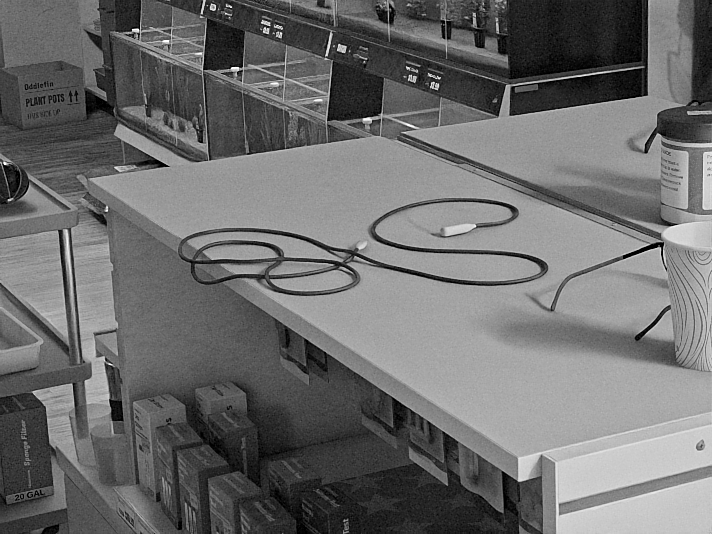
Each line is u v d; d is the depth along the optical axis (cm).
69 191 729.6
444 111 533.4
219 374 234.2
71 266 382.3
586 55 435.3
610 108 249.5
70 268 382.3
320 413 242.3
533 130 238.3
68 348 400.0
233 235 195.3
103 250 644.7
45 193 396.1
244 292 179.9
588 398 144.7
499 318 164.8
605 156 222.8
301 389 240.1
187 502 213.1
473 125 242.7
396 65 477.0
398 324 164.3
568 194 206.0
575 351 155.4
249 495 200.8
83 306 582.8
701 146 187.0
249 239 193.5
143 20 691.1
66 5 875.6
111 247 225.6
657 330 159.8
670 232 151.1
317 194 210.8
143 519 221.4
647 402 143.3
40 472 400.8
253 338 235.1
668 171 190.0
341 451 240.1
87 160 781.1
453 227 191.0
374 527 216.9
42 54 876.3
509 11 423.0
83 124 853.1
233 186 216.1
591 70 436.9
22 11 866.9
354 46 499.5
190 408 233.6
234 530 200.9
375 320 165.7
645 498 137.5
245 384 236.3
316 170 222.1
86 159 783.0
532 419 140.9
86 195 688.6
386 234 193.2
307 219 200.4
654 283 172.9
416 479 229.9
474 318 165.1
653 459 136.9
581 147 227.9
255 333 235.1
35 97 846.3
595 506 135.7
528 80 429.8
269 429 239.5
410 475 231.2
